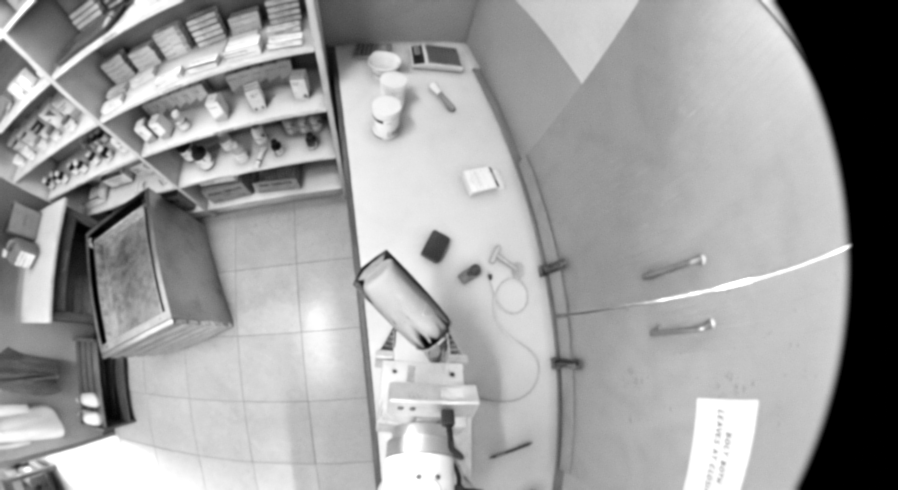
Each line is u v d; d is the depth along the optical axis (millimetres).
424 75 862
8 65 371
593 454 422
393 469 242
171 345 1372
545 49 493
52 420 885
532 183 684
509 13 563
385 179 775
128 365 1598
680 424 204
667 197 262
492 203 741
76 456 1428
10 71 403
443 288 700
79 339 1313
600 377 452
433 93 839
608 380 424
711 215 175
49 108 654
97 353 1313
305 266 1668
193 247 1487
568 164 522
